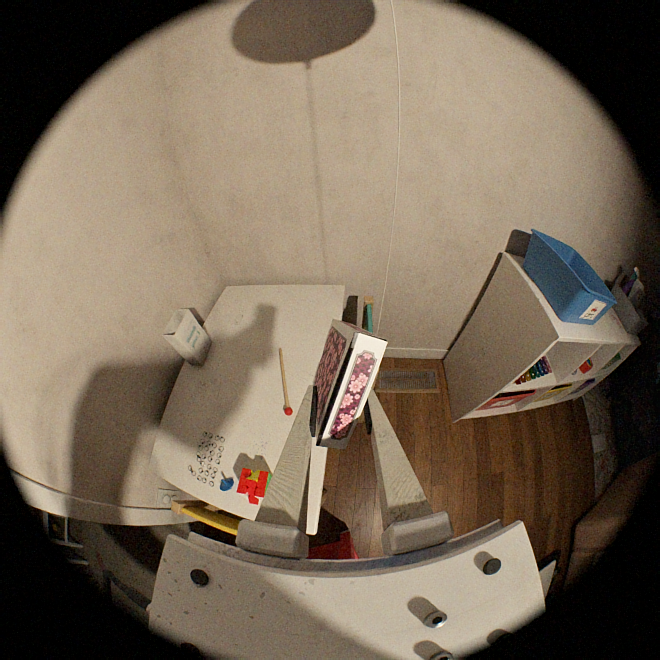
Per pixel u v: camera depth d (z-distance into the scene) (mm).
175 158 360
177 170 391
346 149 389
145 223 351
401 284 720
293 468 72
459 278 654
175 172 387
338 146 384
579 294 232
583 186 190
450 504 588
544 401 724
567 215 311
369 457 782
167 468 335
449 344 962
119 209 251
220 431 414
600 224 231
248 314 650
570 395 686
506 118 191
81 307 205
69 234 133
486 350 636
